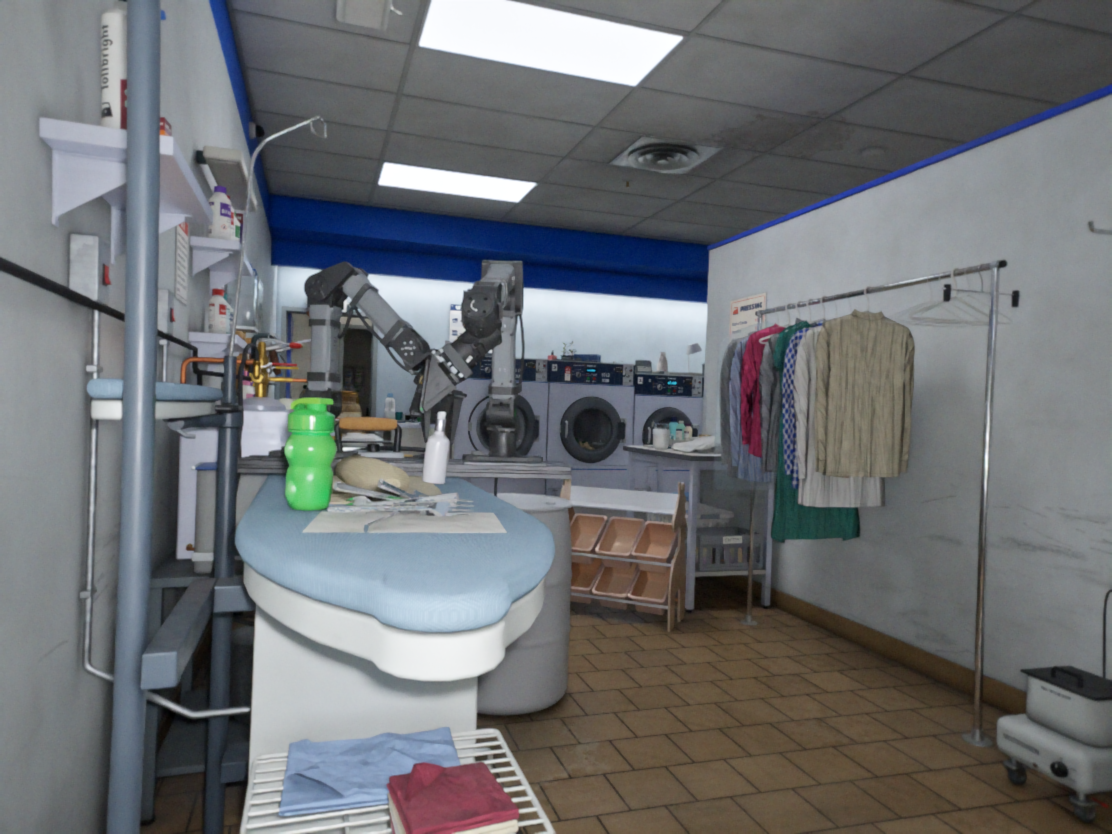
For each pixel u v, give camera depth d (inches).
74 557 54.32
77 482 54.37
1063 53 143.21
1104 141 101.31
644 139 190.31
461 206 260.36
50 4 47.56
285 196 255.67
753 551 152.61
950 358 123.35
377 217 265.17
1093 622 100.70
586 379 283.72
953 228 123.70
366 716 45.93
